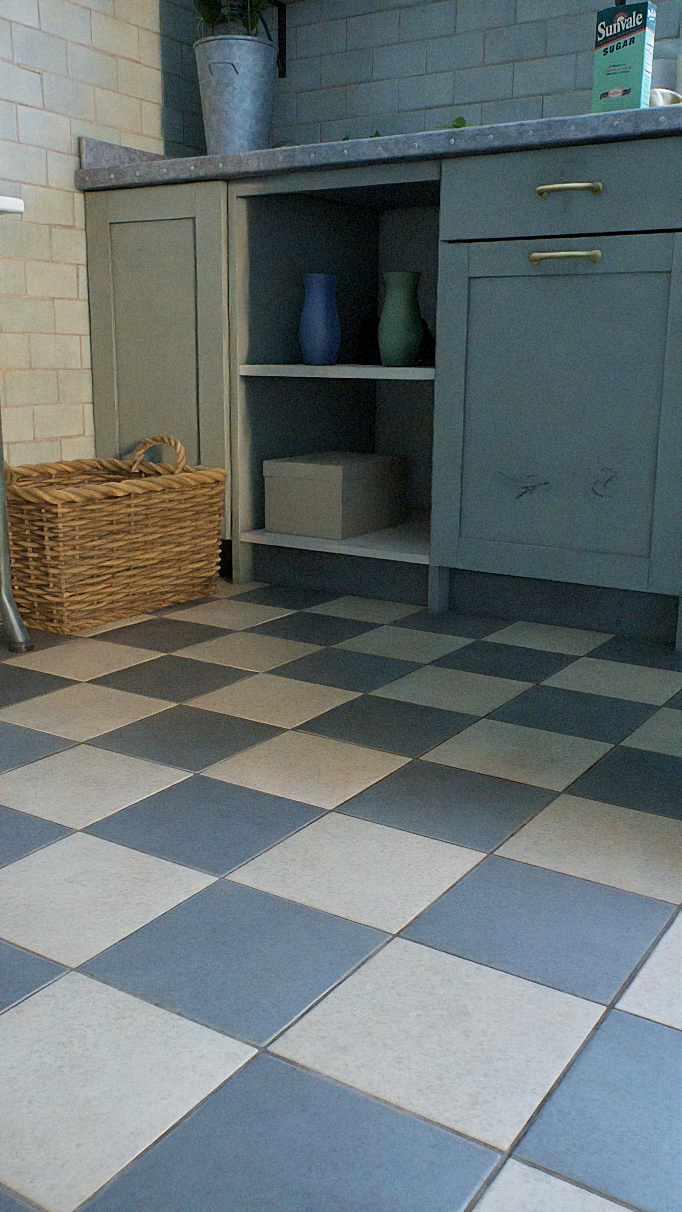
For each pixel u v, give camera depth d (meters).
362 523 2.438
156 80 2.629
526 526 2.056
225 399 2.377
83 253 2.507
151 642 1.977
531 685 1.745
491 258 1.987
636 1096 0.781
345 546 2.300
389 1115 0.759
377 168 2.098
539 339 1.975
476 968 0.941
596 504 1.975
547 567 2.040
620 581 1.969
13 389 2.389
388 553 2.246
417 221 2.702
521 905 1.049
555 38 2.470
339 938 0.985
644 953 0.968
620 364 1.905
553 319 1.954
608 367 1.917
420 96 2.667
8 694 1.671
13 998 0.890
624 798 1.304
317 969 0.936
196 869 1.116
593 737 1.511
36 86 2.338
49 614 2.029
